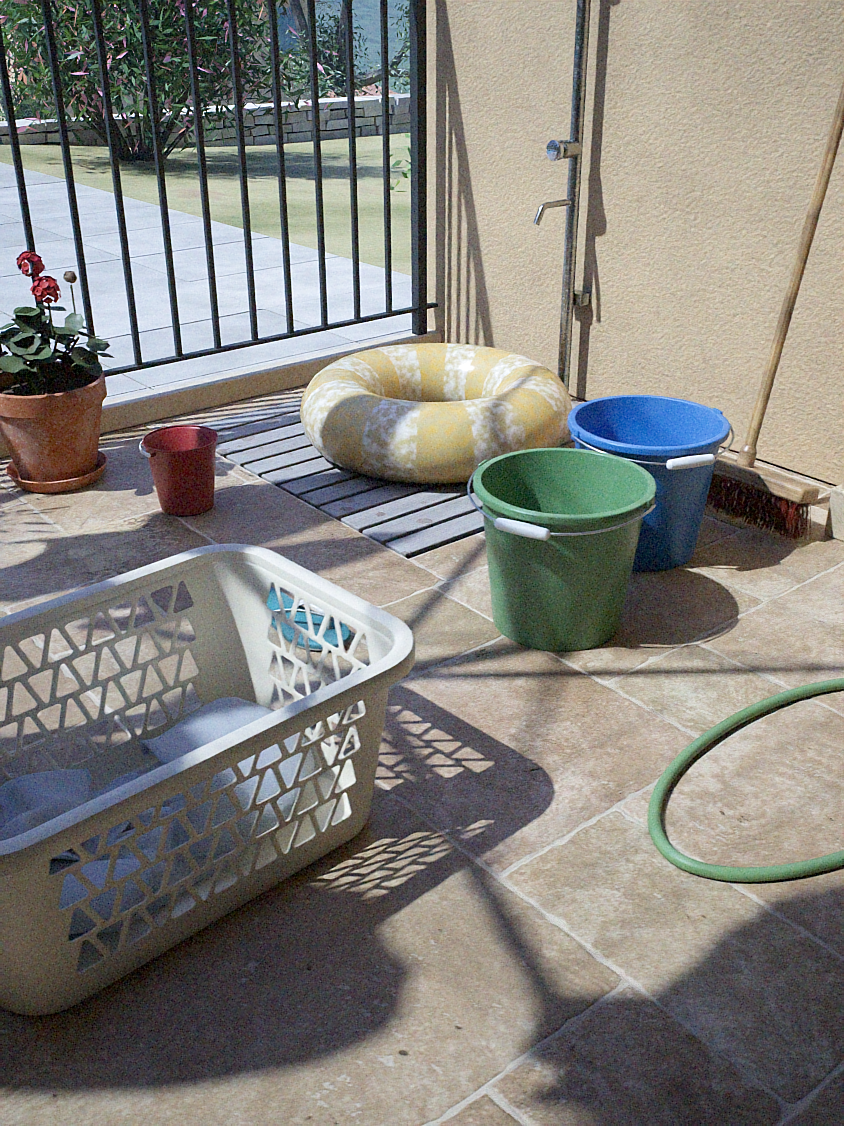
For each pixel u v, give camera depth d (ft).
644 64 8.219
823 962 4.107
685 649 6.047
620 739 5.326
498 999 3.961
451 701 5.613
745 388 8.355
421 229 10.346
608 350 9.290
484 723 5.444
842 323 7.599
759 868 4.464
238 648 5.279
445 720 5.467
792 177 7.573
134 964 4.044
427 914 4.325
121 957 3.978
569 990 3.996
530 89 9.127
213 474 7.591
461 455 7.706
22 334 7.489
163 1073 3.695
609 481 6.289
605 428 7.191
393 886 4.460
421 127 9.955
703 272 8.345
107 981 3.980
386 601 6.526
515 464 6.309
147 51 8.234
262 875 4.351
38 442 7.715
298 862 4.481
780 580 6.742
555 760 5.183
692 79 7.947
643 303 8.865
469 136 9.819
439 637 6.164
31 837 3.391
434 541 7.204
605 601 5.924
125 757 5.069
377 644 4.589
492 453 7.759
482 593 6.609
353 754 4.430
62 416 7.651
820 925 4.268
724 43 7.675
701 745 5.206
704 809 4.870
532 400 8.005
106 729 5.409
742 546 7.152
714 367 8.516
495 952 4.154
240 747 3.828
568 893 4.423
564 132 8.983
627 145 8.545
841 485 7.179
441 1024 3.867
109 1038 3.819
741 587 6.666
